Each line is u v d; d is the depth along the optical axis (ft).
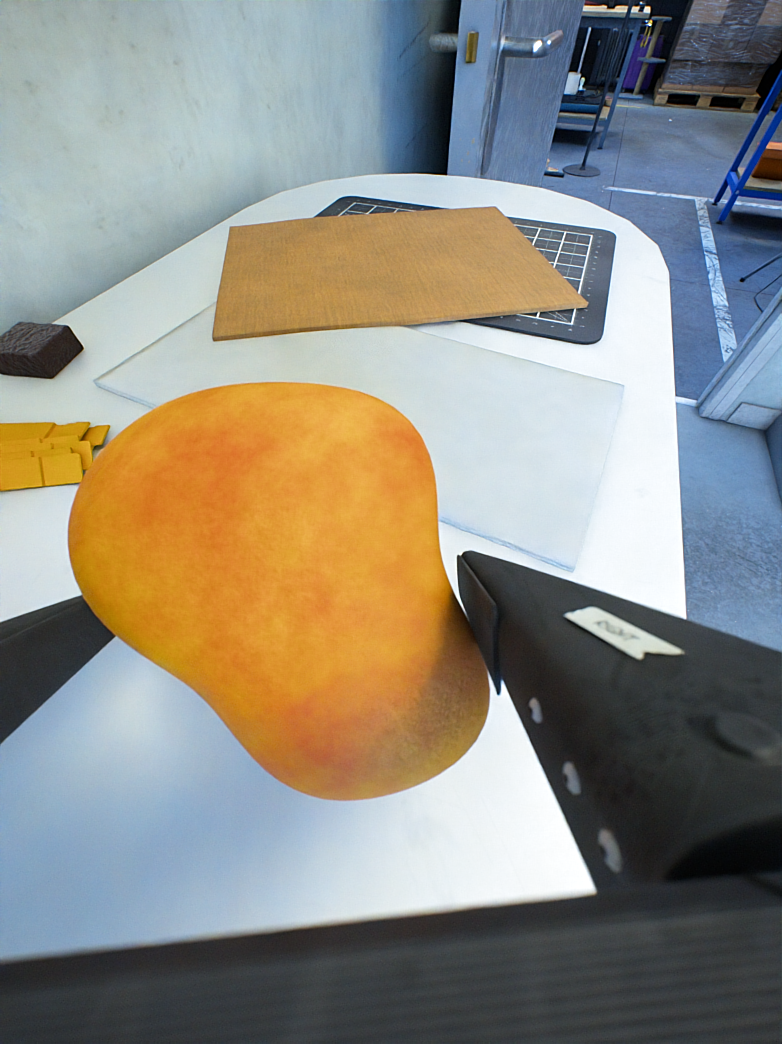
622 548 0.596
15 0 0.793
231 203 1.426
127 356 0.878
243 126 1.379
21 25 0.810
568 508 0.621
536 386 0.800
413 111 2.548
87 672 0.488
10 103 0.828
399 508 0.276
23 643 0.256
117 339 0.917
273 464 0.262
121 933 0.357
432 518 0.292
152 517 0.256
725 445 5.068
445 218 1.310
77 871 0.381
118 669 0.490
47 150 0.906
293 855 0.389
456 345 0.892
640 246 1.237
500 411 0.755
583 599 0.204
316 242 1.192
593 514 0.632
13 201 0.876
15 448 0.661
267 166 1.534
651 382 0.834
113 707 0.465
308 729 0.246
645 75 18.414
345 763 0.245
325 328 0.912
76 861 0.386
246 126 1.391
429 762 0.253
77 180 0.975
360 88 1.948
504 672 0.216
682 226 9.323
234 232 1.255
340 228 1.256
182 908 0.367
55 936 0.356
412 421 0.737
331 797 0.256
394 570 0.266
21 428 0.699
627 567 0.577
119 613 0.264
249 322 0.915
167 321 0.964
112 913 0.365
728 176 9.610
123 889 0.374
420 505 0.285
